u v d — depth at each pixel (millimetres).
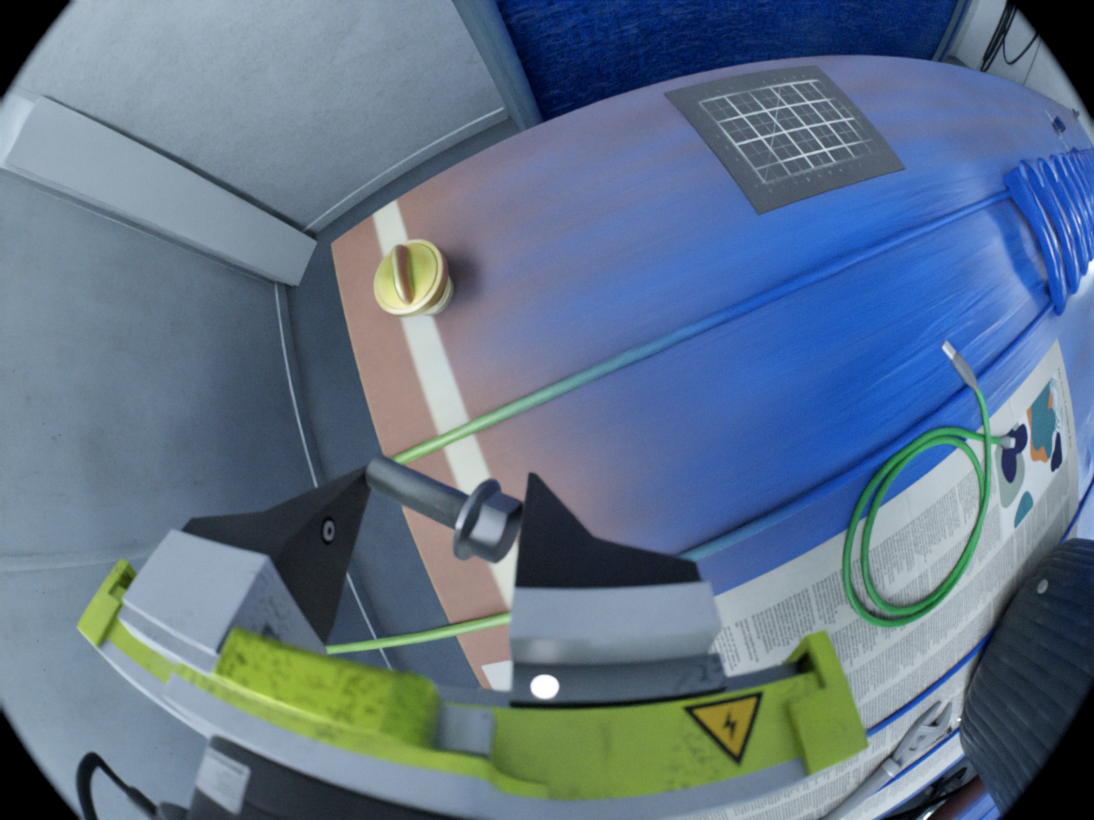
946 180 191
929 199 199
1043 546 133
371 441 1148
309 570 89
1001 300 175
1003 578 153
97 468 446
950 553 179
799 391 224
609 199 261
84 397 446
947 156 189
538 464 258
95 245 488
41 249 297
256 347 1080
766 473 225
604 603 68
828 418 218
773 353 230
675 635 62
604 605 68
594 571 78
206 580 63
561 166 272
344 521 112
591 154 267
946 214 190
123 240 590
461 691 65
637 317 251
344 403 1182
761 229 236
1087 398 113
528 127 899
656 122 258
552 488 255
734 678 64
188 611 54
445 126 1097
